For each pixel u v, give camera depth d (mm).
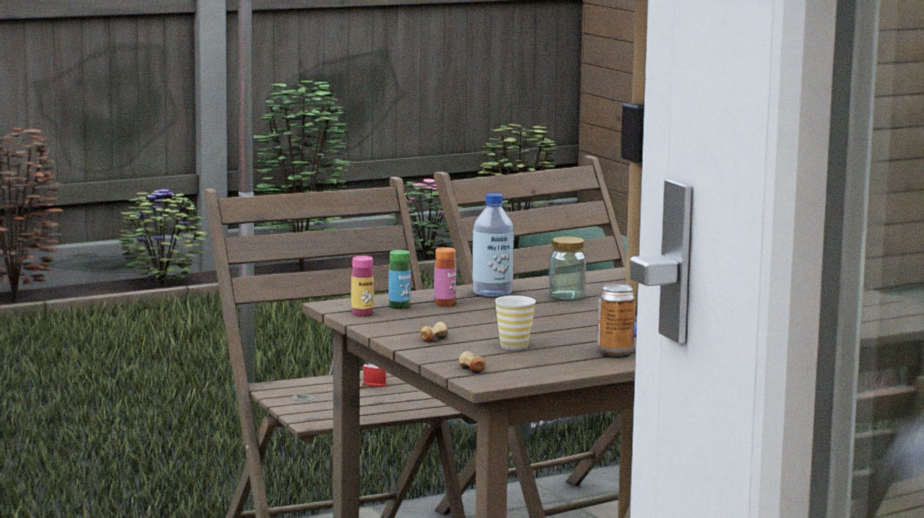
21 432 5431
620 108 7684
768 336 946
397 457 5341
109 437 5396
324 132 7238
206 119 7244
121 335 6377
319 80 7482
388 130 7664
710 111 974
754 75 936
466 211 7872
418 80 7684
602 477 5231
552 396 3542
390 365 3813
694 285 1001
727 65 957
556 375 3518
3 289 7035
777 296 941
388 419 4200
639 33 3829
